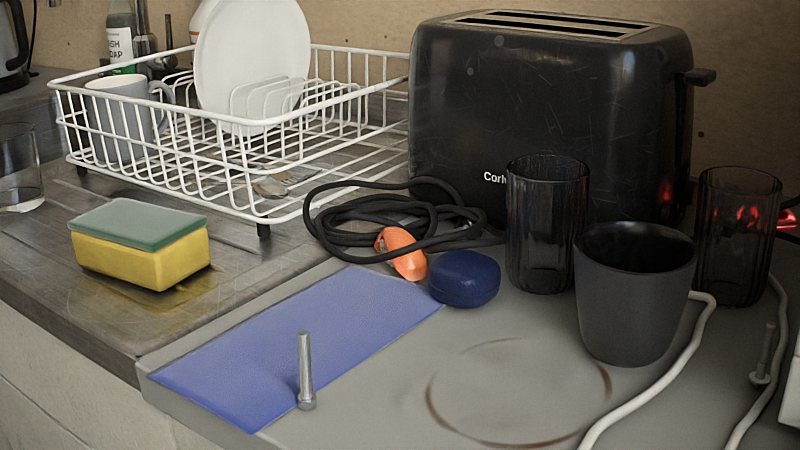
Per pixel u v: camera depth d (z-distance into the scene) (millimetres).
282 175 843
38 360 742
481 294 597
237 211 763
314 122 1127
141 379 551
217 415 487
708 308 565
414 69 742
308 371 482
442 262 610
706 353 532
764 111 794
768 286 617
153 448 630
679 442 444
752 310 583
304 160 744
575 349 548
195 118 1181
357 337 571
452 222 768
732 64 800
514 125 682
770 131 797
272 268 688
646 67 612
